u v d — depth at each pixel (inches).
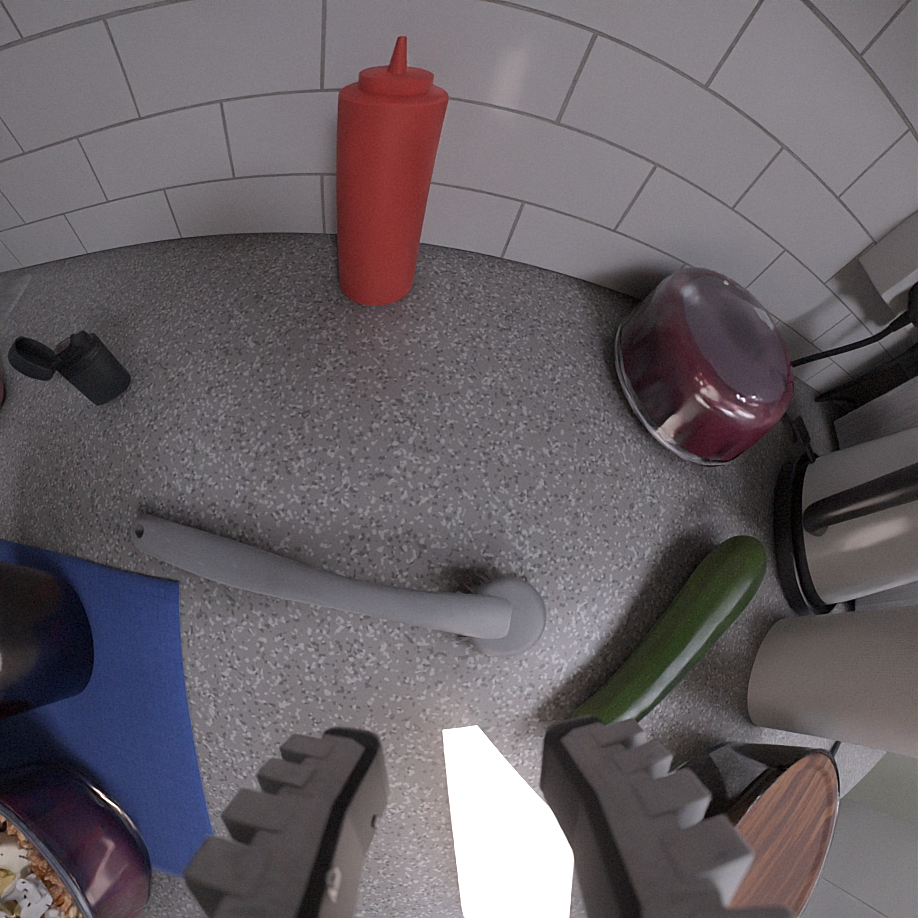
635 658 7.80
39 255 8.23
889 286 5.50
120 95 4.08
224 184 8.31
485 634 6.93
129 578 6.91
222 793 5.68
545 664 8.26
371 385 9.60
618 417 10.68
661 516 9.98
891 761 19.02
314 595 6.77
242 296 9.79
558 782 2.20
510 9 3.73
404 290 10.28
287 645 7.43
